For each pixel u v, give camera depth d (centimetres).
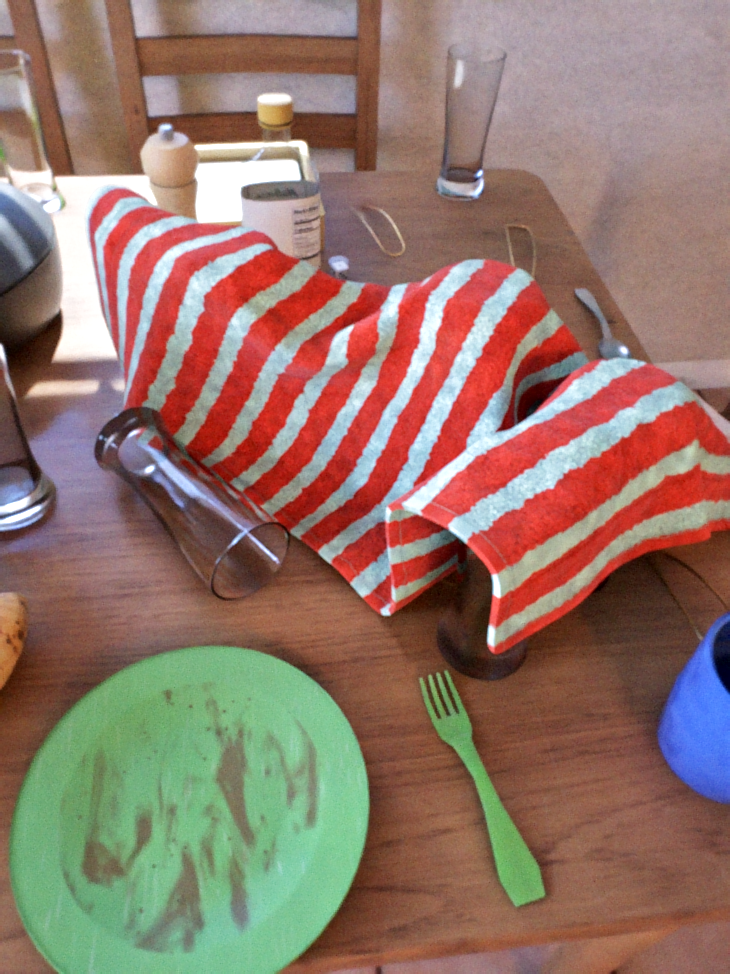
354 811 42.2
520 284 52.2
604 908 41.0
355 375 57.7
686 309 172.8
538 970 103.6
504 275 52.8
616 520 42.1
